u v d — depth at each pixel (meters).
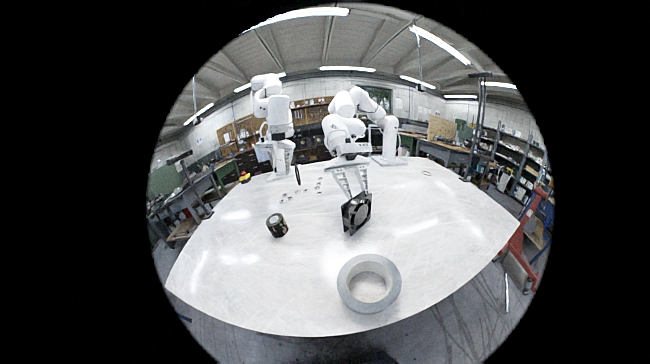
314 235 0.334
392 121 0.639
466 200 0.432
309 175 0.695
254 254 0.272
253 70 1.469
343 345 0.474
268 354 0.338
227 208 0.471
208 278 0.176
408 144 1.799
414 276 0.221
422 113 3.512
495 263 0.683
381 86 2.784
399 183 0.565
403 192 0.497
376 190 0.516
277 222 0.306
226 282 0.187
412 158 0.955
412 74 2.527
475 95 1.716
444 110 3.464
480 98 0.281
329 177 0.649
